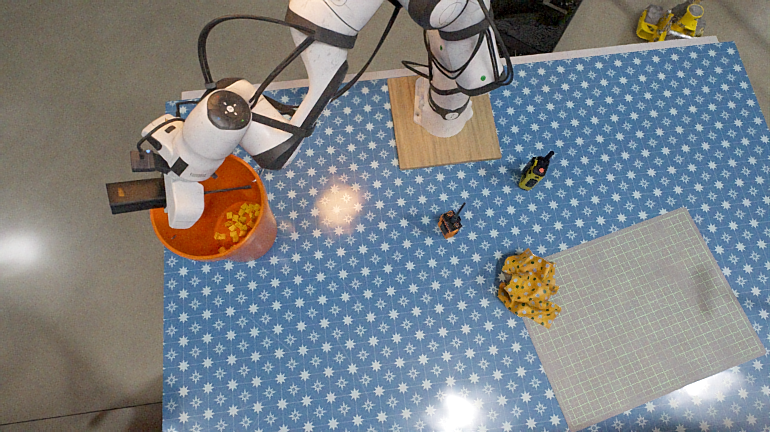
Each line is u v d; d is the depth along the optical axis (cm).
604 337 114.4
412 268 119.1
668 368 112.4
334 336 114.2
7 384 186.4
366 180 125.7
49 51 230.0
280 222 122.2
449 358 112.9
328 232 121.6
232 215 122.1
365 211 123.3
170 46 231.4
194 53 230.3
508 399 110.4
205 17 236.3
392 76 135.2
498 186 125.5
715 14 239.2
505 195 124.8
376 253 120.1
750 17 238.8
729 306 116.7
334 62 67.0
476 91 93.4
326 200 124.1
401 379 111.5
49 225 205.0
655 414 109.7
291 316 115.4
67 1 238.5
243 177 107.5
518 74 135.4
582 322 115.3
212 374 111.5
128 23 235.0
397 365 112.4
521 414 109.5
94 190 209.8
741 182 126.4
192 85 225.3
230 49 231.1
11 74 226.2
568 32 235.4
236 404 109.6
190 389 110.5
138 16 236.2
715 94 134.0
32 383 186.6
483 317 115.7
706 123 131.3
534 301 110.7
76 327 192.8
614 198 124.8
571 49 232.6
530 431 108.5
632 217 123.4
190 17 236.3
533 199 124.6
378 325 115.0
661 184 126.1
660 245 121.0
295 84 134.2
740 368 112.8
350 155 127.8
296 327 114.7
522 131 130.2
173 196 75.0
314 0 60.9
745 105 133.1
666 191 125.5
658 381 111.6
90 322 193.4
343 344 113.7
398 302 116.6
